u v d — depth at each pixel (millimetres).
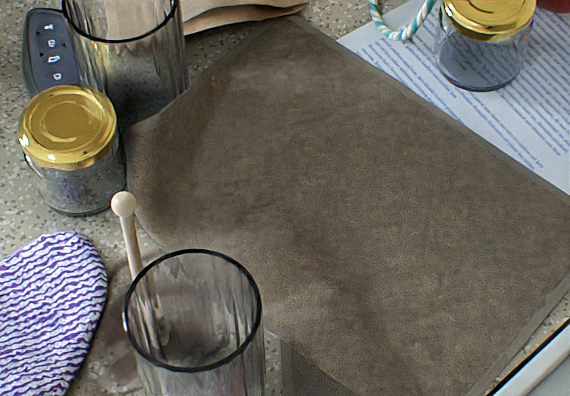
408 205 717
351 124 750
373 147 739
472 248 701
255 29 794
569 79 767
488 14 719
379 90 762
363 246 703
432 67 775
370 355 659
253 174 731
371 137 743
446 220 711
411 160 735
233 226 703
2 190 733
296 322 666
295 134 747
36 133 681
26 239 714
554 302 682
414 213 714
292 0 796
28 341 665
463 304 683
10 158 746
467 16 717
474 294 686
